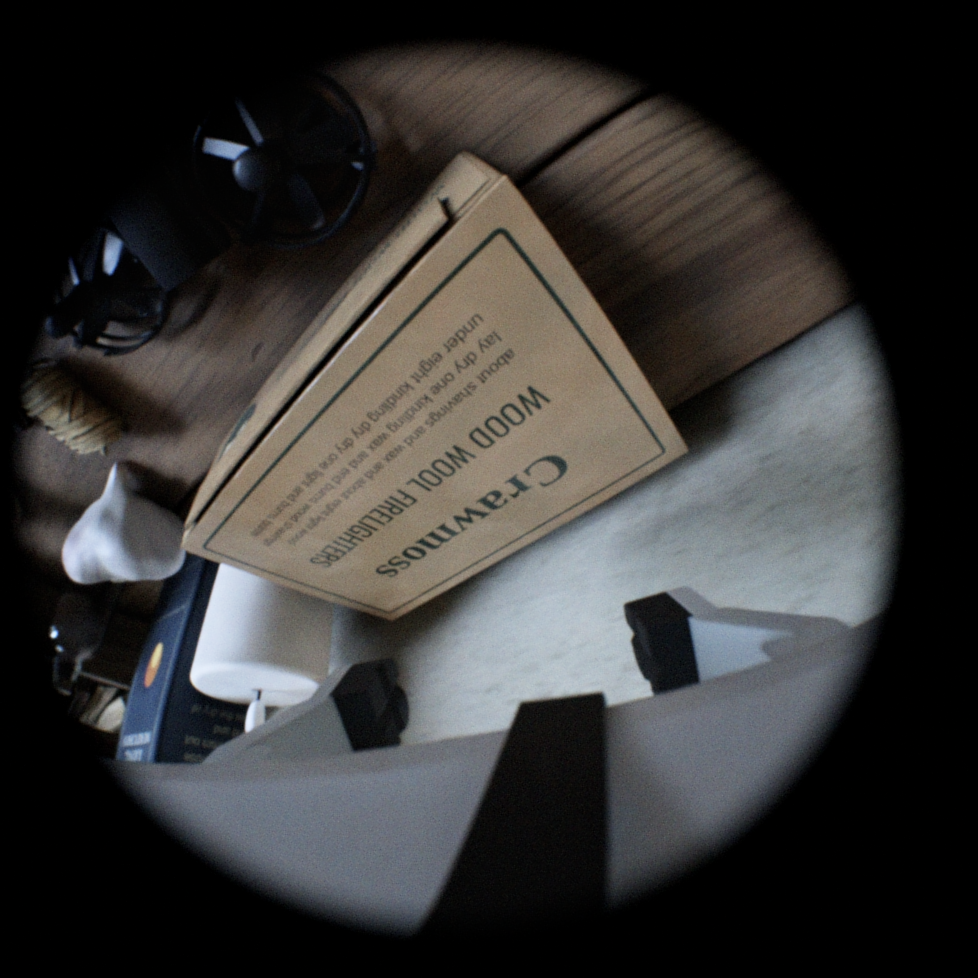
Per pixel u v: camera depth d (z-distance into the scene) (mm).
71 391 148
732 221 142
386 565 181
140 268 131
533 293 96
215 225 115
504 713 212
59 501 212
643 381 120
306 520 151
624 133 118
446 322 100
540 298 97
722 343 186
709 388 228
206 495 137
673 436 139
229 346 161
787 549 164
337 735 79
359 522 155
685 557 192
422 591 203
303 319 157
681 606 75
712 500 197
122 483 194
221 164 112
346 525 156
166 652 212
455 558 183
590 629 206
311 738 74
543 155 123
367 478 138
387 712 87
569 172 128
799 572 156
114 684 275
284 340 163
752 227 143
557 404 123
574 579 226
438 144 118
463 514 159
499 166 125
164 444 194
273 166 85
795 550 161
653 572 199
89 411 156
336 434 122
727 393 219
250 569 171
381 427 122
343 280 148
